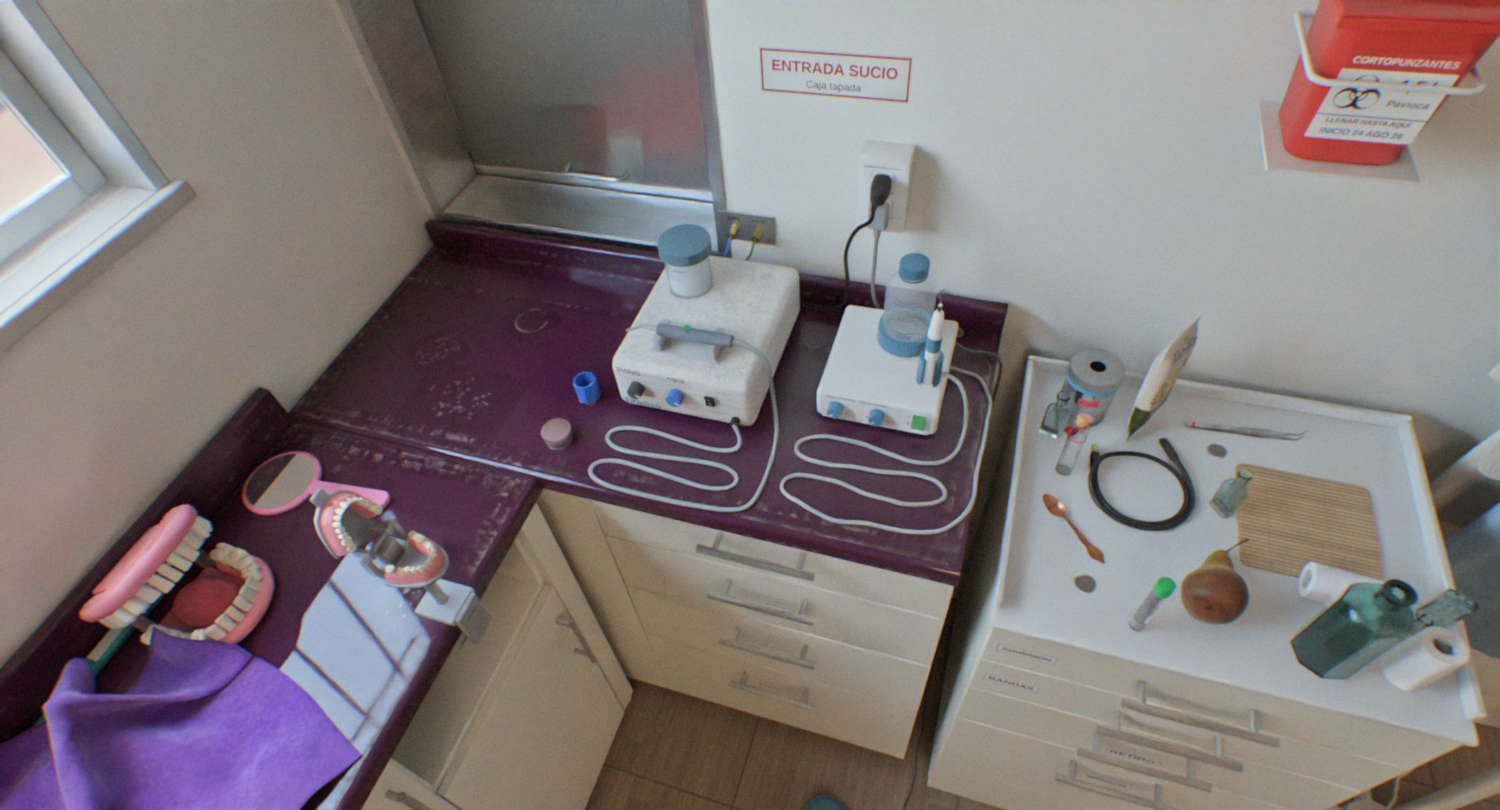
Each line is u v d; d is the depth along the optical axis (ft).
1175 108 2.937
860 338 3.693
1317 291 3.323
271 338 3.805
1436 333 3.304
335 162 3.965
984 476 4.968
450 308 4.335
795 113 3.433
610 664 5.149
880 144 3.388
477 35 4.110
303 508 3.534
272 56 3.515
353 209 4.137
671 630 4.757
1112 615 3.087
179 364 3.380
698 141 4.191
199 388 3.492
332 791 2.734
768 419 3.647
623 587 4.463
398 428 3.797
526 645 3.939
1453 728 2.731
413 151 4.310
